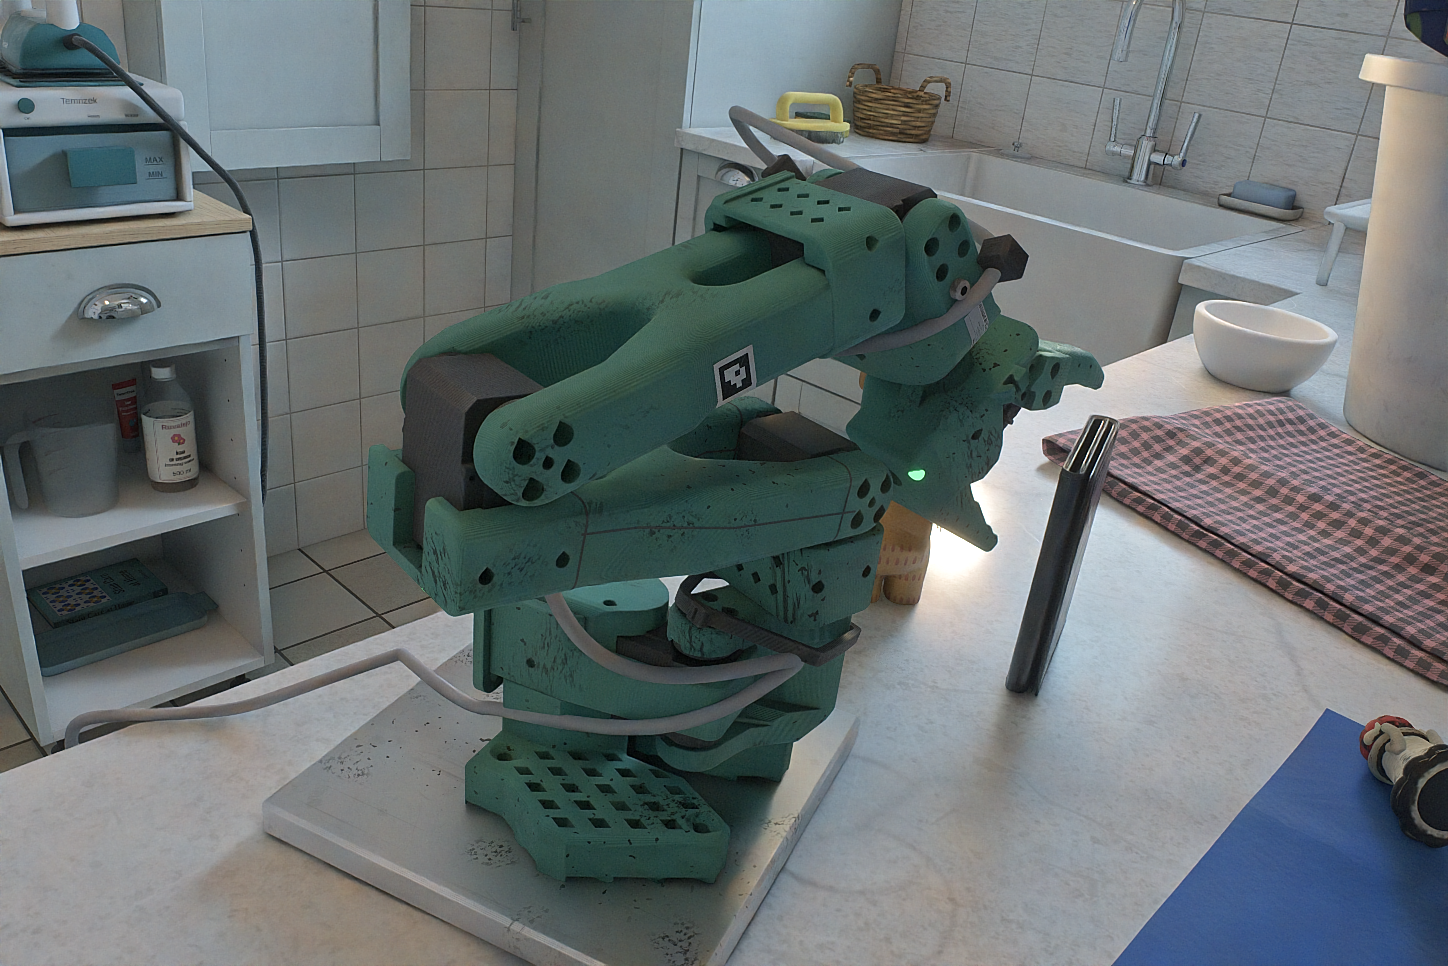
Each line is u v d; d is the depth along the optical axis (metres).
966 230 0.313
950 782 0.423
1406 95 0.741
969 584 0.566
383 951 0.324
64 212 1.346
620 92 2.049
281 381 2.107
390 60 1.869
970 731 0.453
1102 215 1.945
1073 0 2.018
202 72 1.657
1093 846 0.398
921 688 0.478
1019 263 0.318
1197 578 0.599
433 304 2.293
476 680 0.366
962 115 2.231
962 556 0.593
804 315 0.286
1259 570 0.599
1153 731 0.467
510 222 2.357
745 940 0.343
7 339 1.335
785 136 0.380
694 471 0.297
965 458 0.370
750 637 0.338
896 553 0.520
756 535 0.299
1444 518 0.692
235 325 1.543
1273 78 1.819
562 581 0.269
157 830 0.356
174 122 1.385
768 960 0.337
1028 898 0.372
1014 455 0.731
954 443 0.364
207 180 1.867
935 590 0.556
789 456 0.333
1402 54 1.682
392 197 2.134
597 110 2.104
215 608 1.909
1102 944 0.356
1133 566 0.604
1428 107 0.724
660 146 2.001
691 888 0.341
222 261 1.496
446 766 0.379
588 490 0.275
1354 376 0.848
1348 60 1.736
